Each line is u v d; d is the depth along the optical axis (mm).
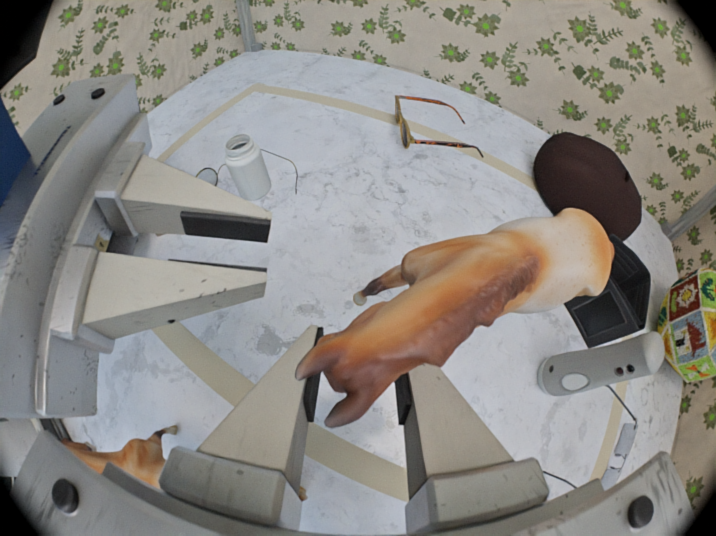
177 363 237
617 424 209
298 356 77
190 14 363
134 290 54
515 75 403
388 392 241
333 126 408
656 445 177
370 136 398
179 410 215
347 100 450
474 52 409
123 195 61
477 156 394
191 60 479
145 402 212
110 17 184
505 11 289
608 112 323
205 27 434
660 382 227
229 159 267
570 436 212
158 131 421
